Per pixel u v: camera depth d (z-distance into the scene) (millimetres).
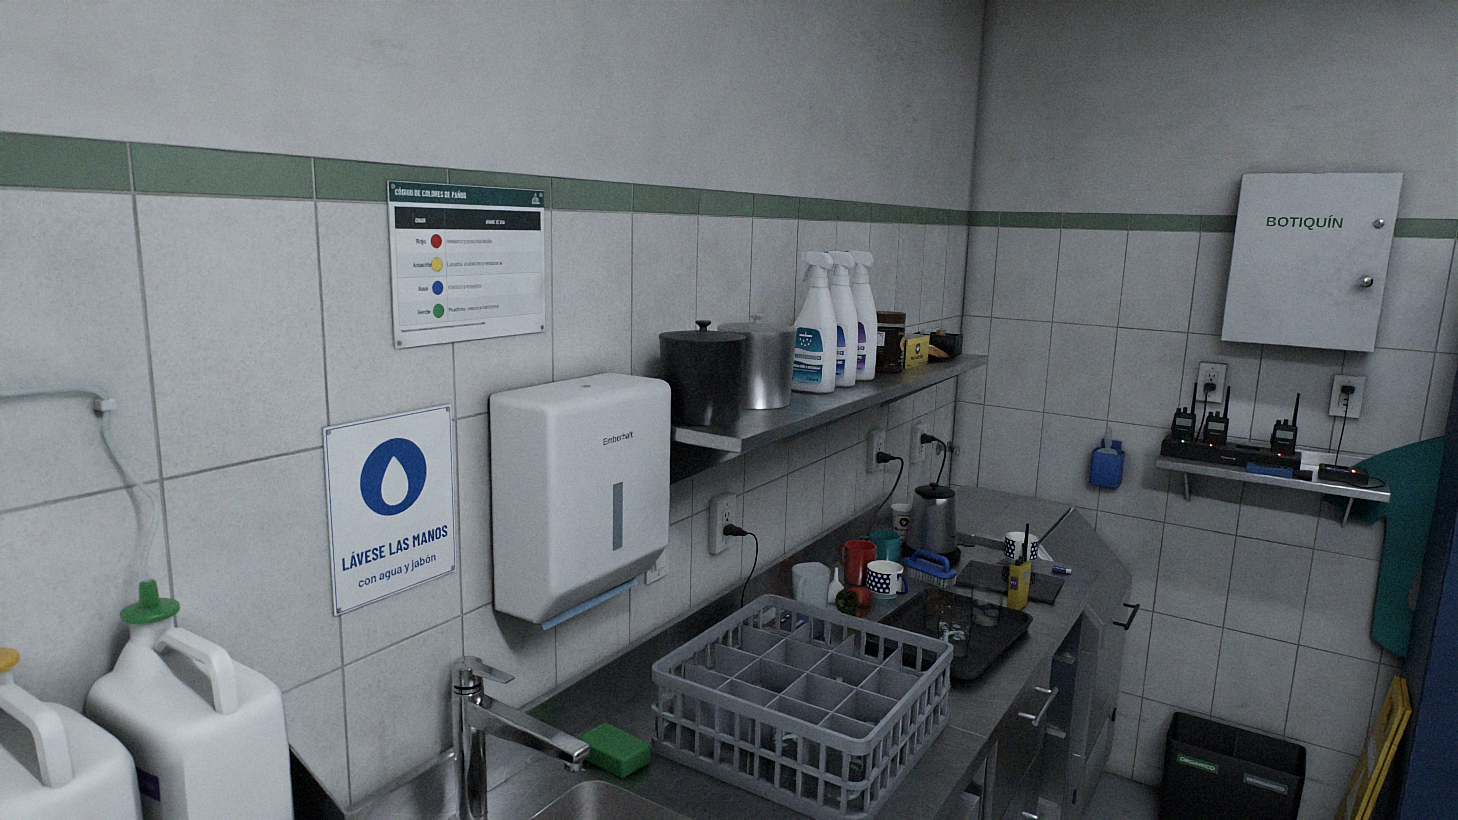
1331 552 2648
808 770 1386
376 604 1235
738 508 2020
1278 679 2771
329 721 1197
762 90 1883
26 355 862
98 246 900
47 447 886
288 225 1062
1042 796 2612
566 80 1409
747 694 1556
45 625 904
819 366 1850
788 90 1971
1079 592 2301
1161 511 2880
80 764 774
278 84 1031
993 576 2366
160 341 960
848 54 2183
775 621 1857
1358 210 2365
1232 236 2664
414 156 1195
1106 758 2949
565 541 1335
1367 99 2447
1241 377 2705
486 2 1261
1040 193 2934
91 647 942
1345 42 2454
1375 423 2544
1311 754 2753
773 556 2189
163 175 942
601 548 1408
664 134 1629
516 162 1344
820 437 2322
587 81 1448
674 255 1701
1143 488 2899
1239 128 2614
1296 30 2508
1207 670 2877
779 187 1991
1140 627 2967
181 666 917
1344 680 2678
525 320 1396
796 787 1404
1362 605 2626
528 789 1446
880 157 2410
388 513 1228
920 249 2732
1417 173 2413
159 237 946
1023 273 3001
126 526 956
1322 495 2639
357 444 1174
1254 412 2700
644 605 1764
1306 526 2672
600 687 1646
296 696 1151
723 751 1551
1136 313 2834
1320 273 2429
